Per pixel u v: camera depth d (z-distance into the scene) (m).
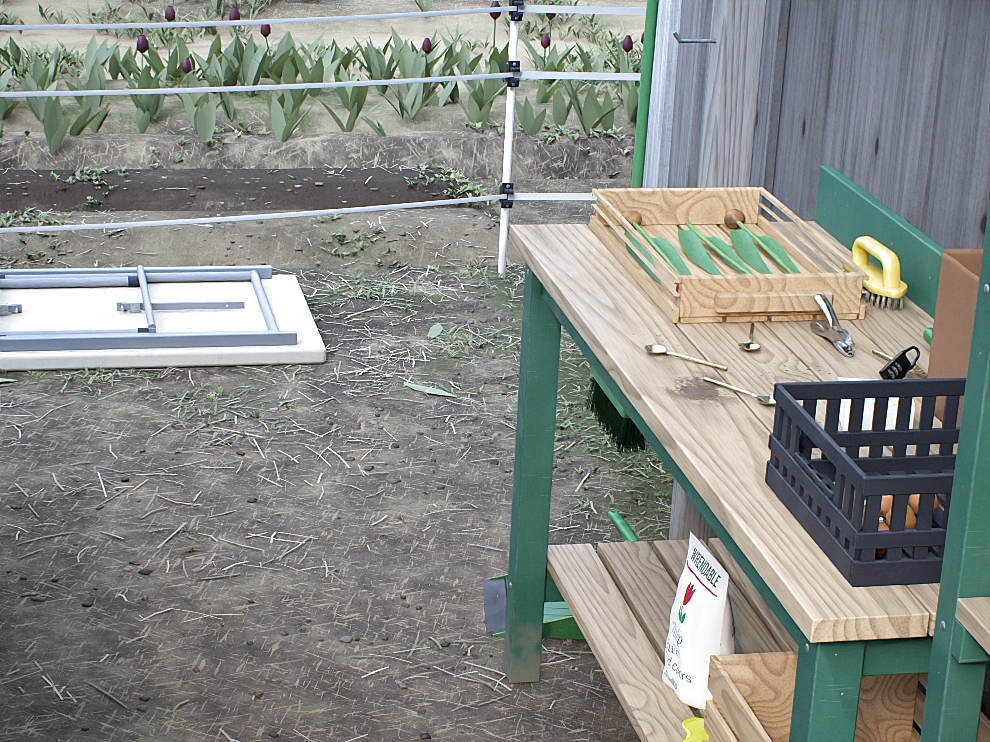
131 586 4.215
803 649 2.435
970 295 2.816
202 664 3.930
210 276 5.860
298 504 4.622
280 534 4.475
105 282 5.773
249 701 3.811
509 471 4.844
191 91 5.813
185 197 6.619
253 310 5.669
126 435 4.939
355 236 6.283
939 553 2.434
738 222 3.691
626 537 4.387
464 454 4.923
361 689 3.872
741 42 4.084
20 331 5.346
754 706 3.117
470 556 4.419
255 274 5.869
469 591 4.267
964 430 2.194
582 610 3.663
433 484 4.760
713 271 3.486
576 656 4.031
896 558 2.422
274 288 5.850
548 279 3.458
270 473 4.773
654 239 3.588
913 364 3.062
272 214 5.973
